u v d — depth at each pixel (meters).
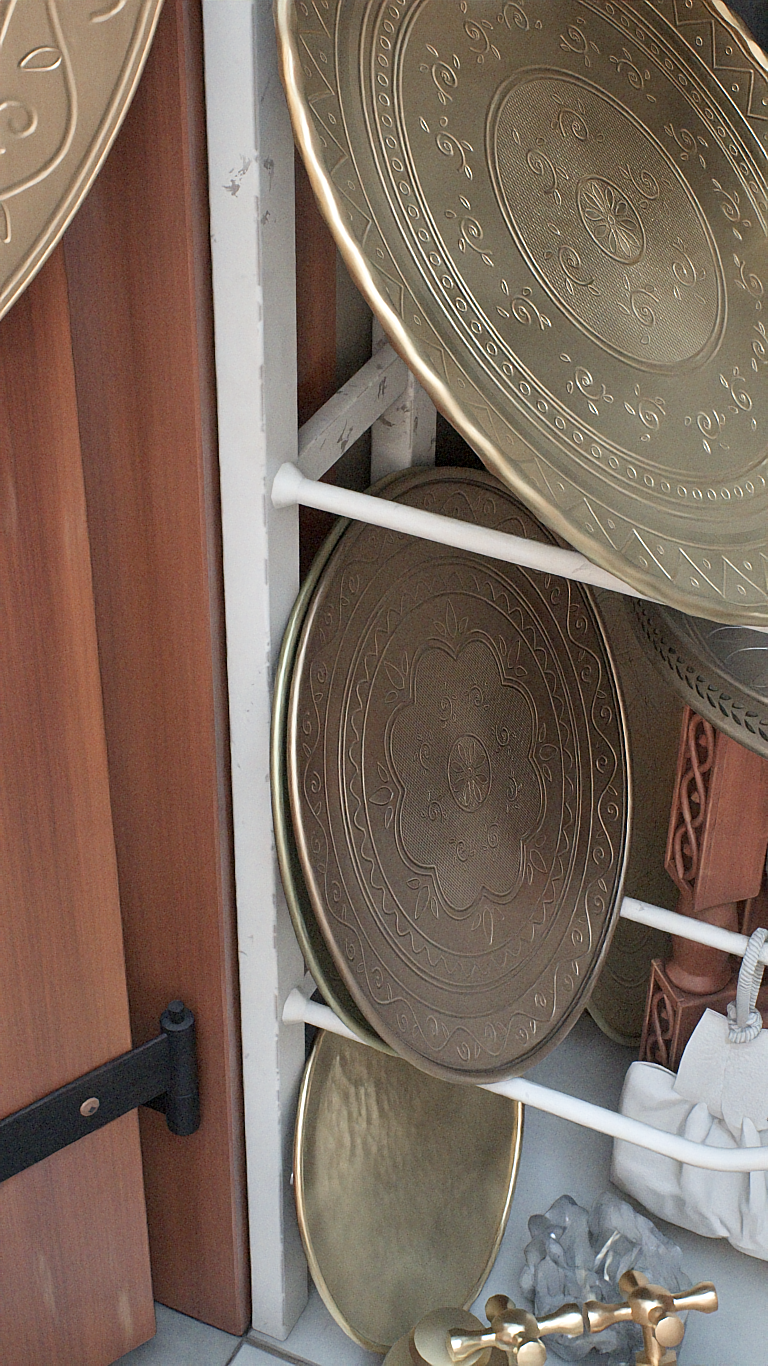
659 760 1.240
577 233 0.716
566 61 0.752
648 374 0.714
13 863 0.826
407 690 0.881
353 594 0.852
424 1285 1.079
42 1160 0.932
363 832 0.848
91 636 0.792
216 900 0.897
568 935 0.972
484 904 0.917
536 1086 0.910
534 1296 1.114
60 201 0.635
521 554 0.744
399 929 0.863
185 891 0.903
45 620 0.773
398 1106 1.065
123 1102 0.944
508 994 0.928
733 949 0.984
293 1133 1.006
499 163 0.699
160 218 0.708
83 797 0.833
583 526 0.647
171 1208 1.047
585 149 0.739
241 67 0.673
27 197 0.629
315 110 0.633
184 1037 0.940
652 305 0.731
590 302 0.706
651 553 0.670
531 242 0.695
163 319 0.732
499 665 0.941
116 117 0.633
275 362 0.746
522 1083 0.910
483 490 0.931
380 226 0.641
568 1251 1.137
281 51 0.625
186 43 0.669
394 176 0.656
